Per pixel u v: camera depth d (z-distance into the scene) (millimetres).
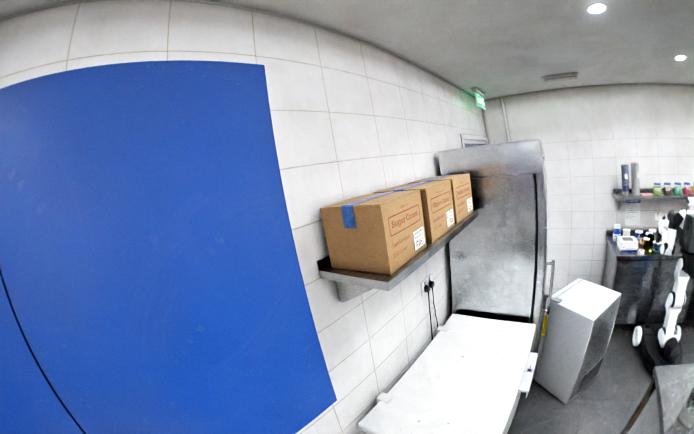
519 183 1334
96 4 315
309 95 919
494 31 1058
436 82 1816
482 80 1996
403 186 1196
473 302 1695
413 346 1491
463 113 2260
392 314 1311
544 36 1030
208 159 350
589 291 1466
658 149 1502
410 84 1498
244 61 713
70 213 200
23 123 131
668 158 1424
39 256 162
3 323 100
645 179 1701
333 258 933
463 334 1503
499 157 1376
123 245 257
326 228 917
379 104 1246
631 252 1626
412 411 1011
